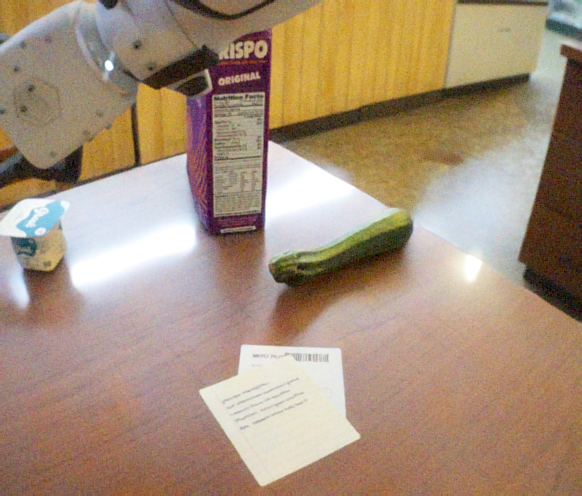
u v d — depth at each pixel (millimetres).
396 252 557
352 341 447
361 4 2516
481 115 3158
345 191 659
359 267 533
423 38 2939
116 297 479
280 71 2417
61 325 444
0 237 550
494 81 3663
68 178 429
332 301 489
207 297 486
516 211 2189
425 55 3017
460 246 1949
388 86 2943
